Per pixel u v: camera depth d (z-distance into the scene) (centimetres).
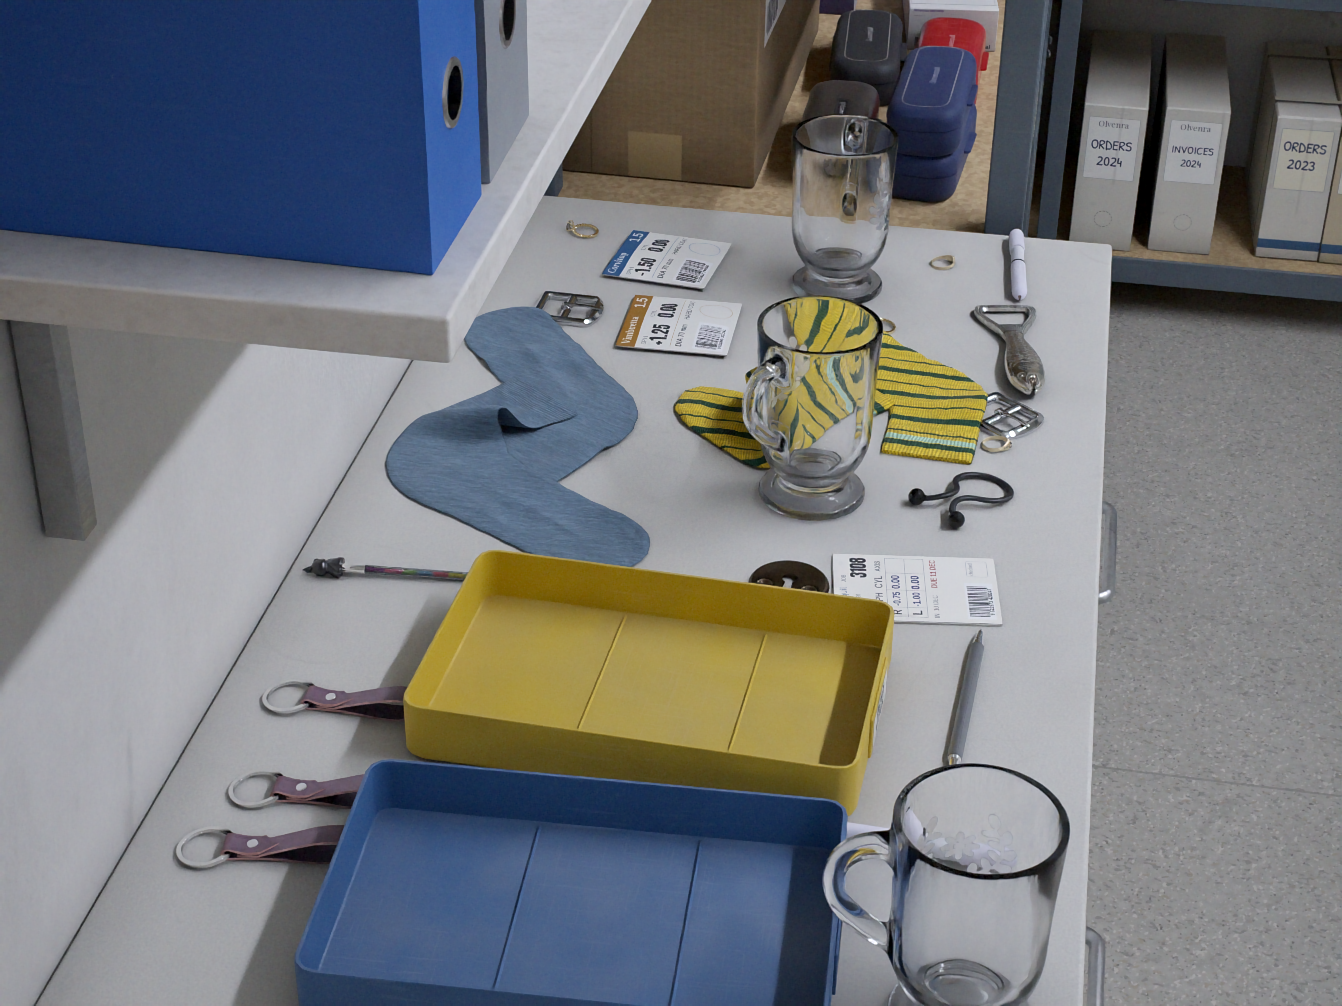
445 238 87.1
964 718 129.9
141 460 117.8
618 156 199.4
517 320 172.0
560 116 99.3
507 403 161.2
